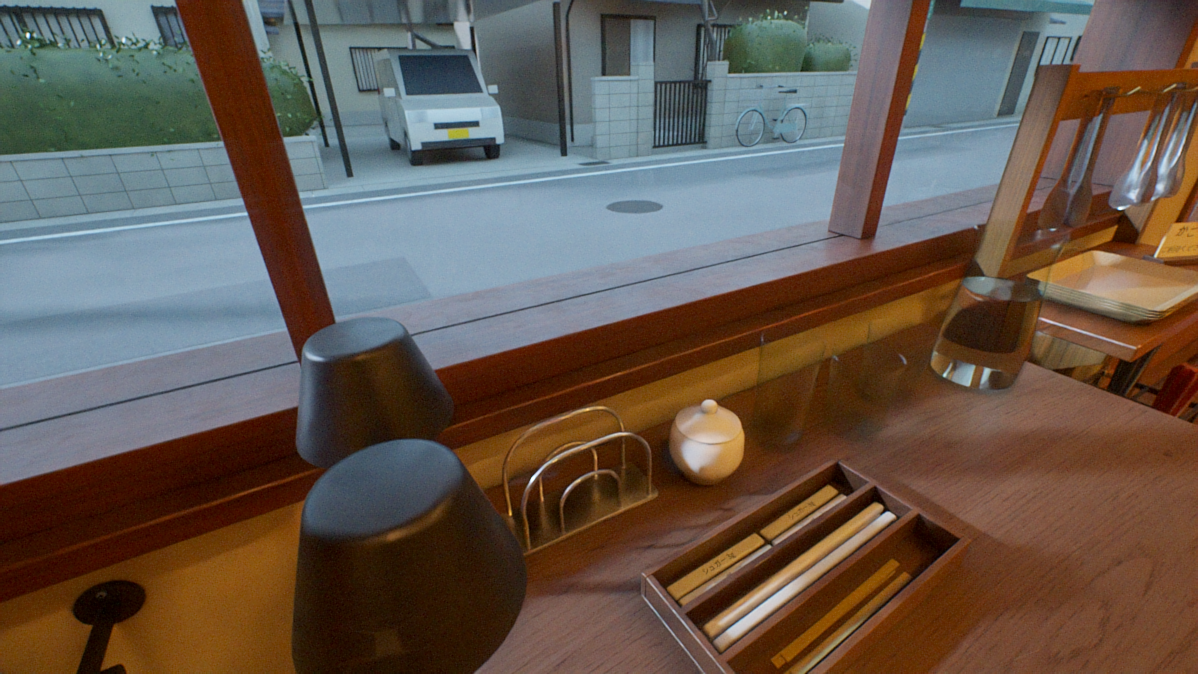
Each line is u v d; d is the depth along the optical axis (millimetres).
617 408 576
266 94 349
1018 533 452
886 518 446
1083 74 678
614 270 654
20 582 321
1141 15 959
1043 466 527
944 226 807
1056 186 731
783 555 413
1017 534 451
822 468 487
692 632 346
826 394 651
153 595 401
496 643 195
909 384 668
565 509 481
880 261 710
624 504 485
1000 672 348
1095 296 710
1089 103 690
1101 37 1012
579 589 410
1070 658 355
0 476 329
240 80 340
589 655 363
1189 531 450
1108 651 359
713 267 657
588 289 597
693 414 500
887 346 761
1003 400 632
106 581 380
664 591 374
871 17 662
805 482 473
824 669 323
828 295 673
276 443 396
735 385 668
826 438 573
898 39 641
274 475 384
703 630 363
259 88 346
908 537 444
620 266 667
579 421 555
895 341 775
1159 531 451
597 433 576
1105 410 610
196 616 426
